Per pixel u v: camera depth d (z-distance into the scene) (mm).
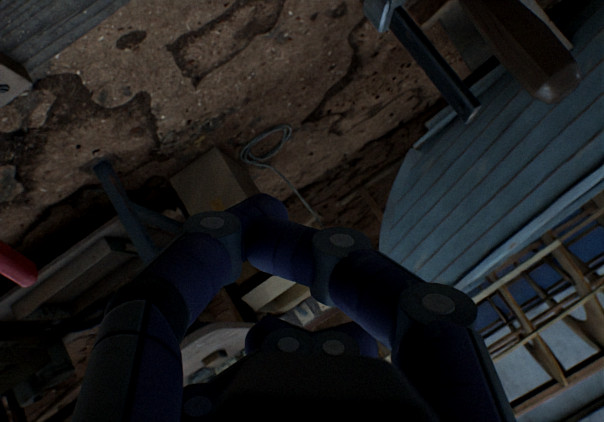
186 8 1667
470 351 139
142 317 145
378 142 3606
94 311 2553
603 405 6480
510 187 2230
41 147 1837
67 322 2568
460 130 2574
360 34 2346
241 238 195
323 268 180
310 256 184
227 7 1761
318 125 2880
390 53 2603
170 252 175
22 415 3501
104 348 137
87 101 1771
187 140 2296
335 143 3217
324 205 4100
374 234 5970
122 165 2188
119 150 2079
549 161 2115
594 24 2150
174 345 143
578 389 6661
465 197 2412
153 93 1918
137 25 1617
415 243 2630
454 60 3103
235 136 2488
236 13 1800
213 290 178
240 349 2413
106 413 117
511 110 2336
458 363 134
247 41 1958
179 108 2075
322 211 4183
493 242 2269
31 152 1831
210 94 2109
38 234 2279
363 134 3342
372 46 2470
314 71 2393
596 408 6455
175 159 2372
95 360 135
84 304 2349
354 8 2159
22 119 1683
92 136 1918
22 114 1666
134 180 2333
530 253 7071
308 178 3458
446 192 2512
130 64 1737
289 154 2987
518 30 314
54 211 2200
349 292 170
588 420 6577
